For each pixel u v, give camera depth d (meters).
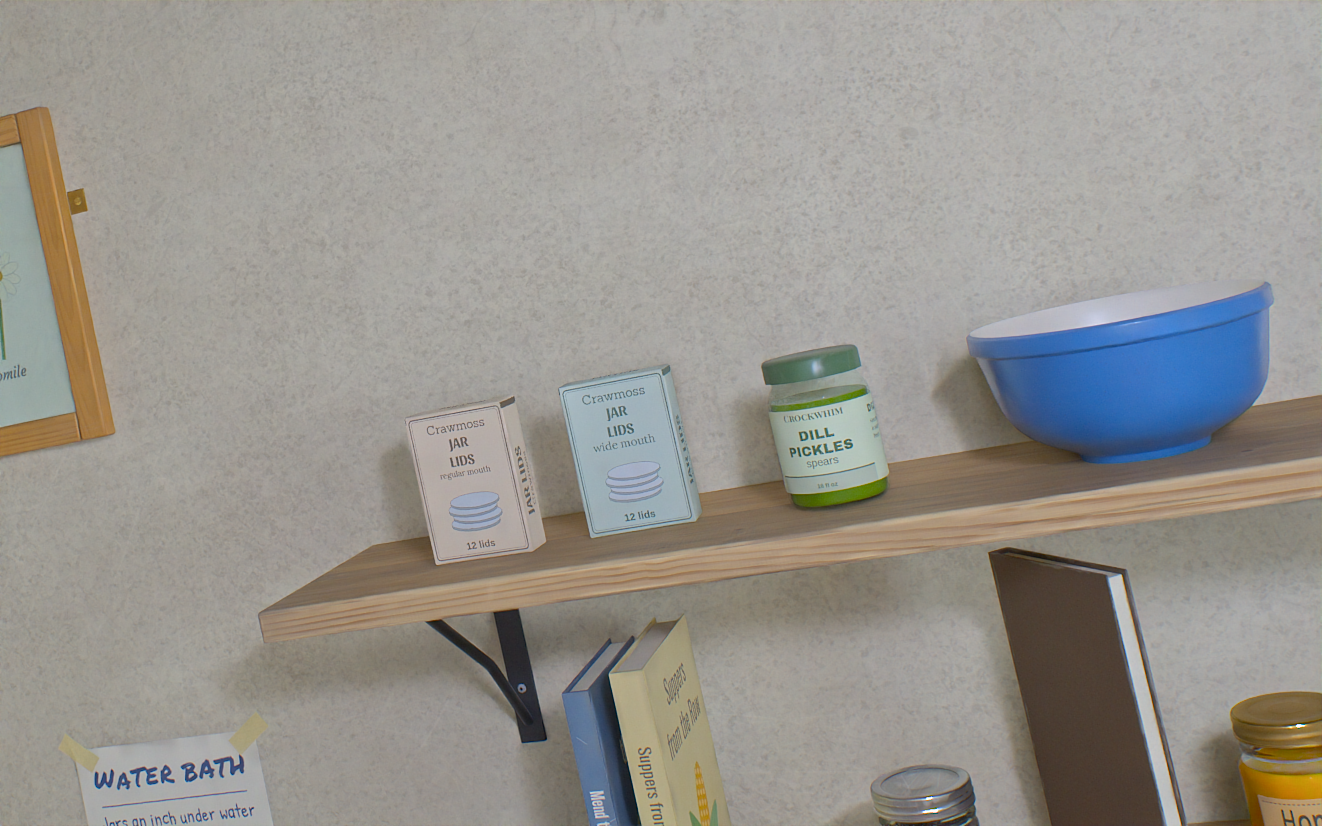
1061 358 1.136
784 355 1.300
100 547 1.665
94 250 1.658
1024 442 1.343
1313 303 1.273
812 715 1.418
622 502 1.324
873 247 1.389
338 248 1.563
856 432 1.227
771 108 1.416
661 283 1.454
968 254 1.362
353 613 1.293
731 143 1.429
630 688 1.259
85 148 1.659
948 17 1.363
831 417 1.225
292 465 1.587
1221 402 1.120
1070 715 1.221
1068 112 1.332
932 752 1.383
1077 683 1.204
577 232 1.480
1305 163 1.273
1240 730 1.152
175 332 1.628
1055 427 1.161
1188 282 1.304
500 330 1.508
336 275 1.565
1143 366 1.112
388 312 1.547
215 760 1.623
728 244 1.432
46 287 1.658
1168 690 1.317
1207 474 1.076
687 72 1.441
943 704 1.379
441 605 1.267
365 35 1.547
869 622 1.399
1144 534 1.321
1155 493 1.086
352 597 1.299
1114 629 1.146
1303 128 1.272
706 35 1.434
